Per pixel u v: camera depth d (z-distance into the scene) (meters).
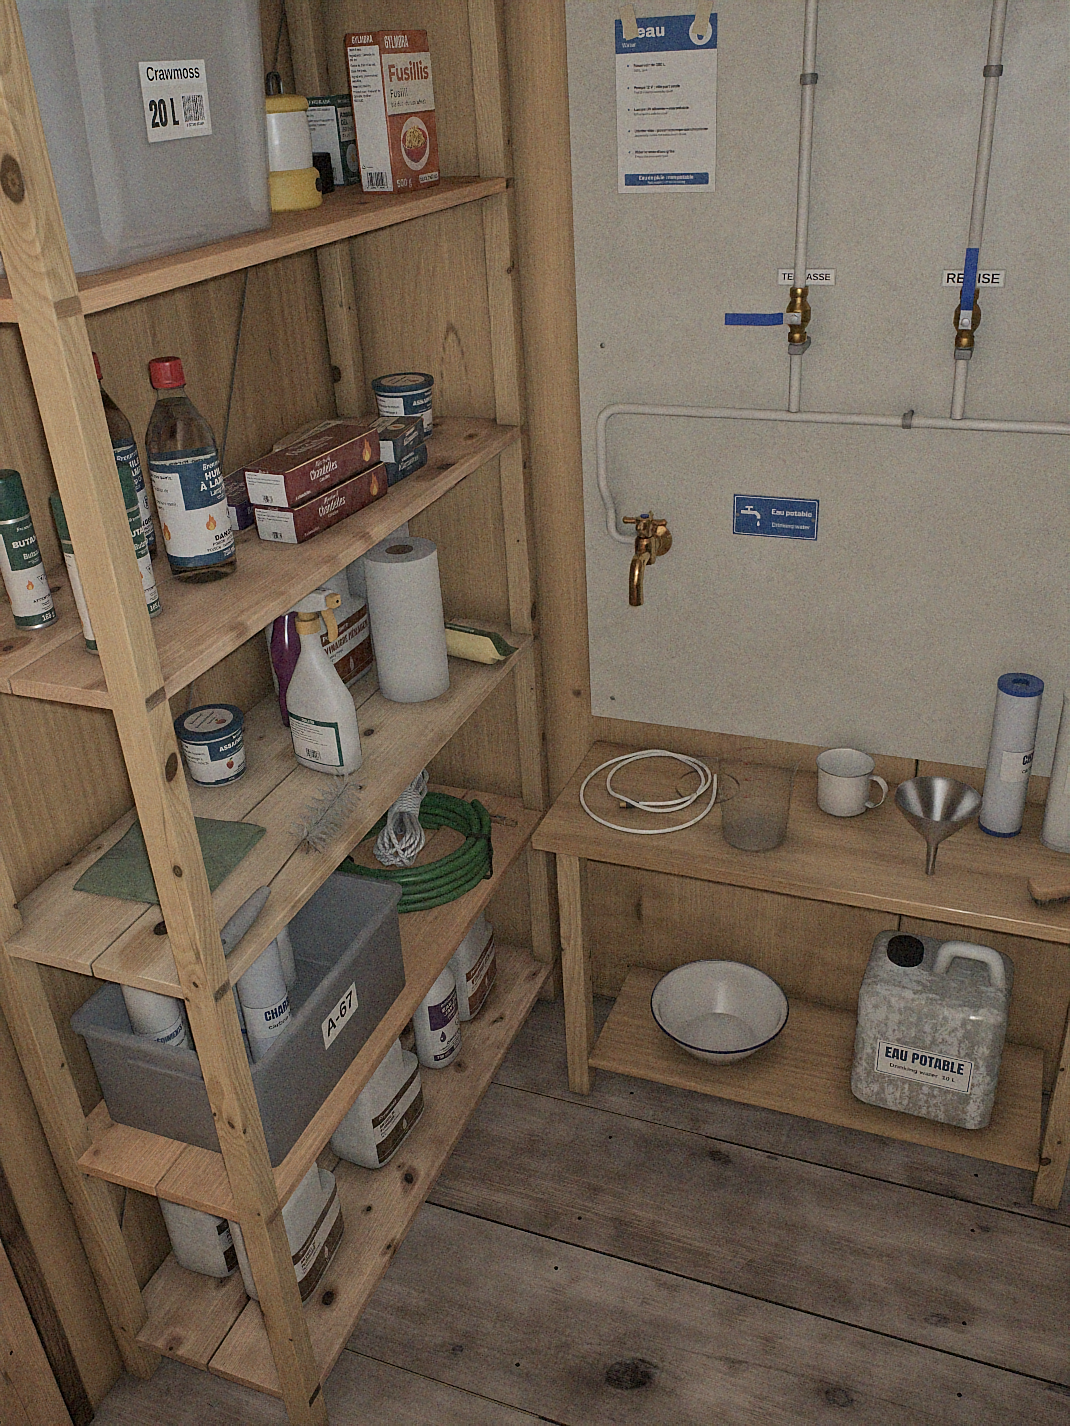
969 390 1.683
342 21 1.778
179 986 1.330
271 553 1.469
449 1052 2.185
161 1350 1.739
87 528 1.071
